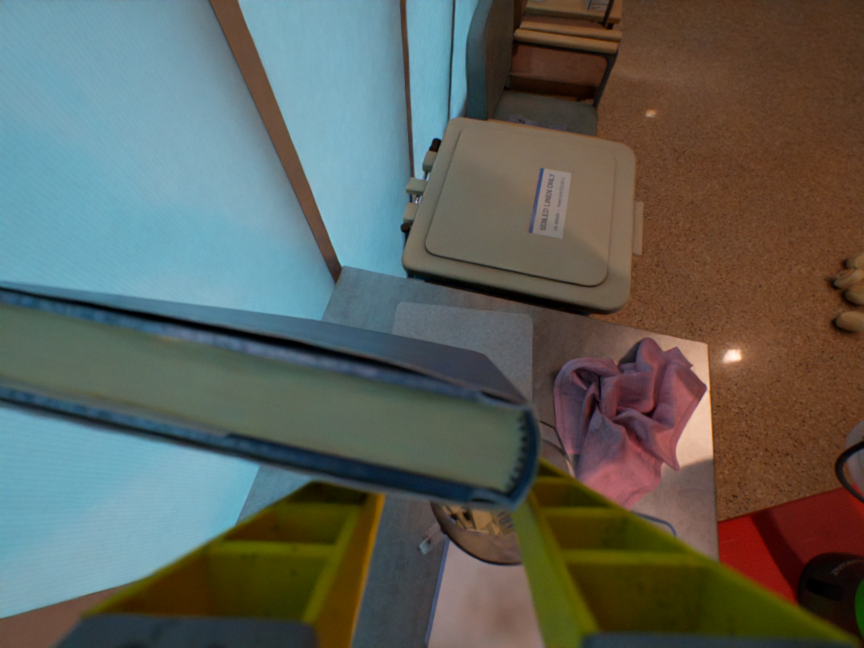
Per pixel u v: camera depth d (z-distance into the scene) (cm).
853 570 47.7
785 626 5.0
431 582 46.0
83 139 27.5
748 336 162.7
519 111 156.0
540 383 56.2
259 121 45.6
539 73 166.6
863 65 237.4
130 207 32.2
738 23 258.6
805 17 260.1
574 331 59.6
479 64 111.6
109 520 37.5
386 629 44.2
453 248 74.6
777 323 165.0
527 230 76.2
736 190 196.8
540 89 170.1
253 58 41.9
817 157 205.5
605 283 71.4
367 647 43.5
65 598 34.6
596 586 6.1
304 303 68.9
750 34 253.1
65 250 28.1
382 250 111.6
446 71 140.1
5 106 23.0
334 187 70.0
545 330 59.7
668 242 183.9
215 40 36.7
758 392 152.5
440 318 60.6
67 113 26.2
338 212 74.3
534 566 7.1
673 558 6.1
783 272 175.7
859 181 197.8
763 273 175.6
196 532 52.3
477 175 82.6
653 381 51.1
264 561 6.4
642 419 48.7
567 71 166.4
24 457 28.5
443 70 135.0
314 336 8.9
